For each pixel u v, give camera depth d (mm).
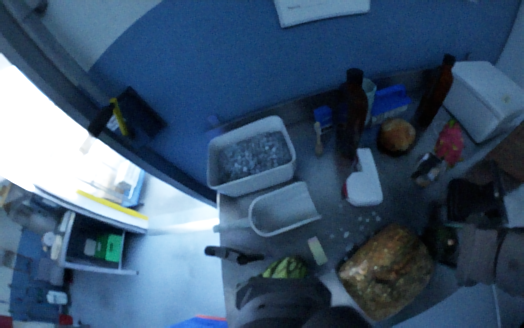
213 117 435
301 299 92
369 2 199
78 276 1435
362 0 198
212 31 253
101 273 1345
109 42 202
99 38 185
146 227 1511
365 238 254
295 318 66
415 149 300
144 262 1281
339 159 369
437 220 203
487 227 76
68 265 591
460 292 343
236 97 401
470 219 111
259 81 371
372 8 214
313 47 306
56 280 1083
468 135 238
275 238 319
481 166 187
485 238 73
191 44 267
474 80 182
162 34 232
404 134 282
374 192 262
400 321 135
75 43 163
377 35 269
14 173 347
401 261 156
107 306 1022
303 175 380
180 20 220
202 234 1286
